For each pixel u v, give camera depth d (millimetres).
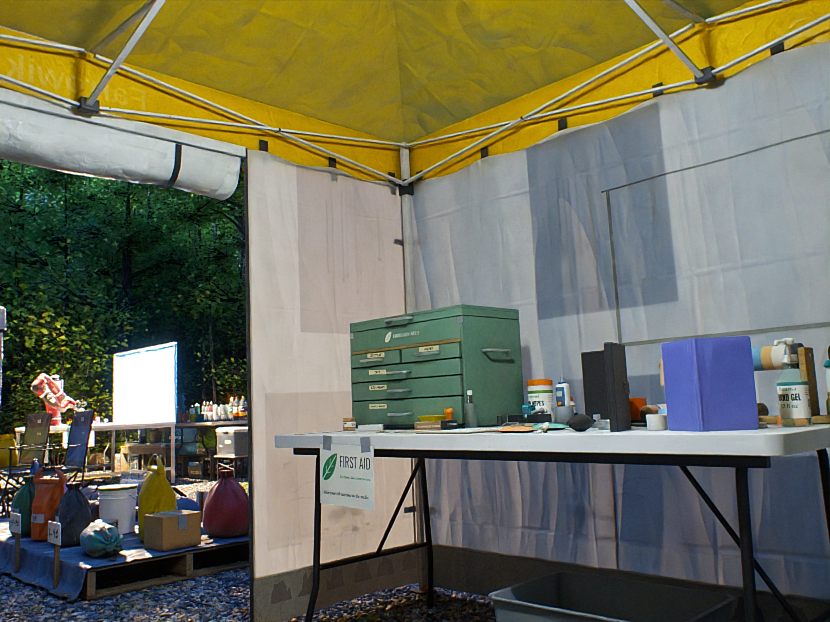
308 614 2645
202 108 2892
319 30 2852
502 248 3163
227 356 27249
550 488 2921
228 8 2614
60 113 2499
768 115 2394
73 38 2530
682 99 2605
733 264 2470
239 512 4102
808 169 2306
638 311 2707
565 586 2405
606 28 2688
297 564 2937
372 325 2922
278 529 2893
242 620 3011
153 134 2723
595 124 2861
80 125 2568
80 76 2576
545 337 2988
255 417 2882
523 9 2707
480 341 2632
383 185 3505
